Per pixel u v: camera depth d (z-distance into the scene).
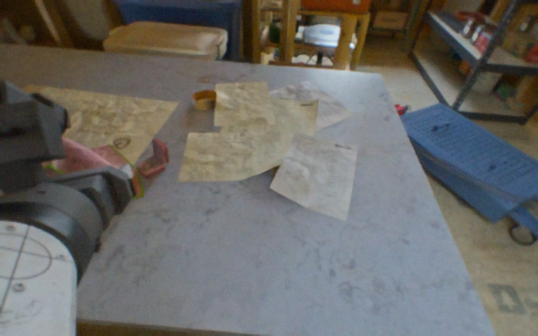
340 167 0.562
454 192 1.597
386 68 2.769
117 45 0.998
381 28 3.045
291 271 0.400
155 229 0.437
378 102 0.756
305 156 0.571
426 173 1.700
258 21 1.622
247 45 1.887
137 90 0.734
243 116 0.670
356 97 0.770
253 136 0.614
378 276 0.402
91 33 1.913
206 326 0.343
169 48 1.022
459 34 2.233
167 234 0.432
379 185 0.532
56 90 0.712
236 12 1.413
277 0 1.710
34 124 0.213
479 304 0.381
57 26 1.763
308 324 0.351
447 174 1.511
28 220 0.183
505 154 1.592
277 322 0.351
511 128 2.110
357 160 0.581
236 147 0.588
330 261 0.414
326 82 0.824
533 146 1.960
